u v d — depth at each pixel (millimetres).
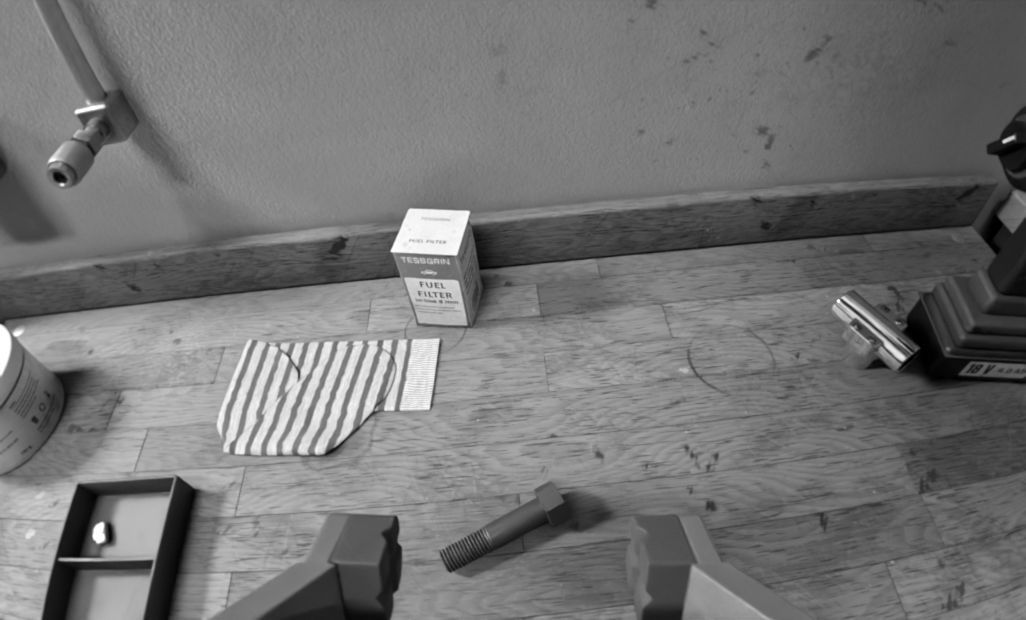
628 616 362
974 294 432
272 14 385
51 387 480
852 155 537
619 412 467
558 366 501
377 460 447
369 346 521
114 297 564
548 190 540
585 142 501
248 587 381
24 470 445
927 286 544
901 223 589
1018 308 410
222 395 495
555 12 408
